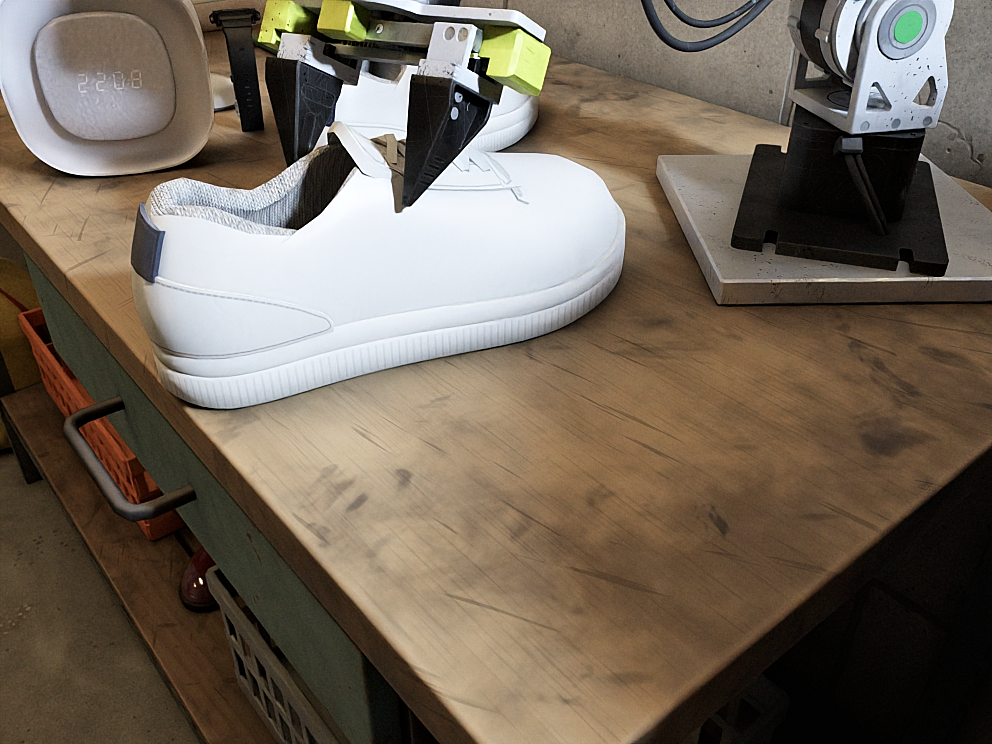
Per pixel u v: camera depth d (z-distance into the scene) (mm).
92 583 1490
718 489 402
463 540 375
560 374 479
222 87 862
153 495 1247
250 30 747
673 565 363
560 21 1006
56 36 647
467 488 402
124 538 1291
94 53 660
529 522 384
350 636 368
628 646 329
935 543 863
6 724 1268
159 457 557
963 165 714
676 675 319
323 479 407
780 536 377
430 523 383
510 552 369
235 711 1053
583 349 499
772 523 383
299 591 412
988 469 445
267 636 1072
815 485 404
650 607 345
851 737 1052
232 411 450
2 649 1377
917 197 612
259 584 469
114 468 1298
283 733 976
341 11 440
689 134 799
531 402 457
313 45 463
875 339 509
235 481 424
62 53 654
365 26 447
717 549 371
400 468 413
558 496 398
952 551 851
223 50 1040
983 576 768
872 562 386
